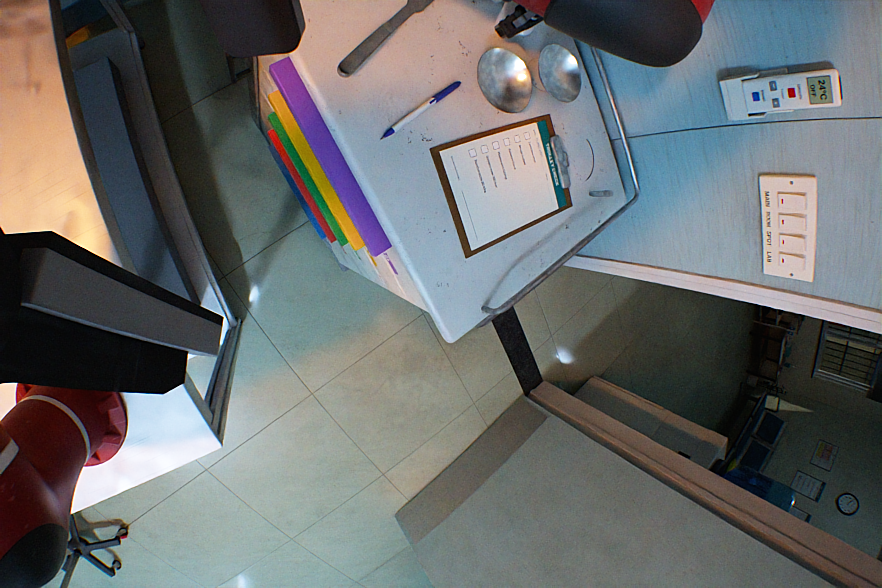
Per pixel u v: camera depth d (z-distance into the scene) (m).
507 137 0.502
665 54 0.185
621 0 0.160
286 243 1.273
